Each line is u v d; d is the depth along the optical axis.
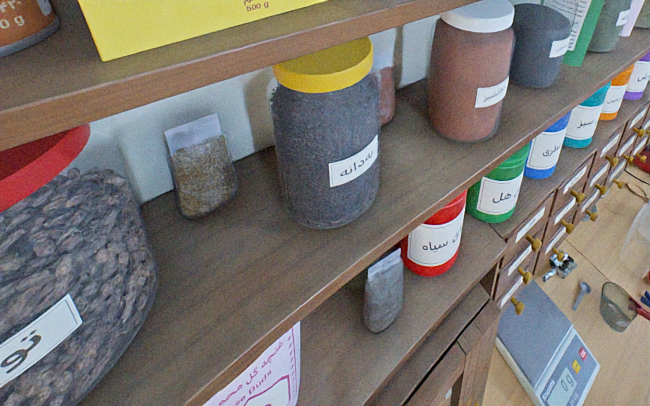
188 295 0.322
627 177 1.584
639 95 1.053
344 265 0.344
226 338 0.296
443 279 0.587
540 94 0.606
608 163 0.997
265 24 0.222
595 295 1.162
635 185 1.541
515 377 0.983
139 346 0.294
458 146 0.490
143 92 0.173
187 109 0.393
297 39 0.216
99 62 0.178
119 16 0.175
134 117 0.363
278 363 0.406
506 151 0.486
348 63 0.321
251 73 0.426
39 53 0.184
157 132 0.383
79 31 0.206
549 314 1.055
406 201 0.409
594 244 1.305
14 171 0.209
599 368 0.995
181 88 0.184
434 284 0.580
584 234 1.336
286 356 0.414
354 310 0.546
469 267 0.606
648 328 1.102
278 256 0.350
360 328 0.527
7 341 0.222
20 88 0.159
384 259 0.611
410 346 0.512
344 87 0.315
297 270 0.339
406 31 0.571
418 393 0.489
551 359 0.972
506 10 0.448
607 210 1.431
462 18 0.427
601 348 1.050
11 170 0.210
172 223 0.378
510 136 0.511
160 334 0.300
